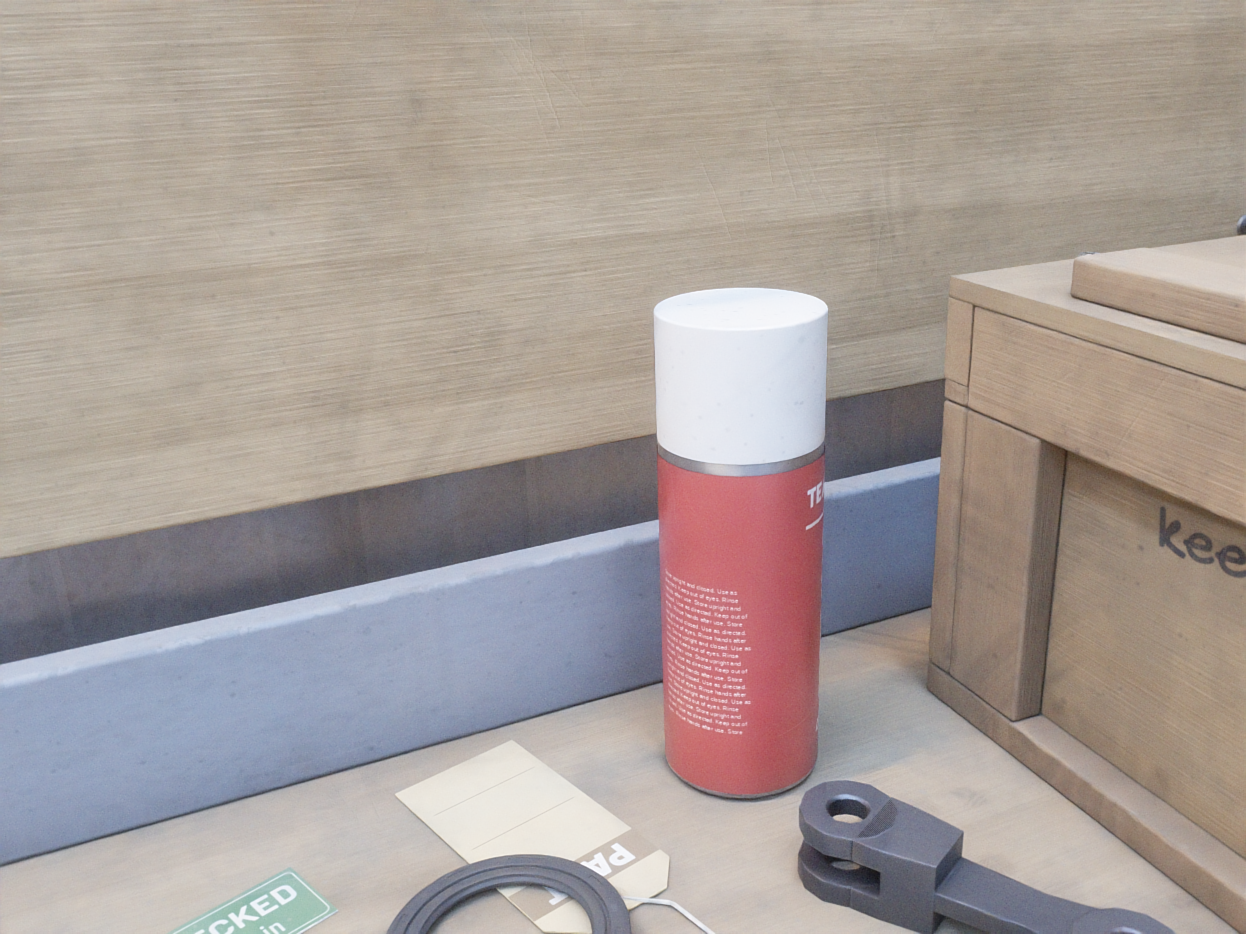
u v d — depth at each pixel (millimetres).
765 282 573
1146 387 419
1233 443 389
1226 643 426
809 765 512
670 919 440
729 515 456
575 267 529
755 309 455
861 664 603
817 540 477
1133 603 465
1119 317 435
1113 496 465
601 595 562
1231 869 431
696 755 501
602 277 536
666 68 518
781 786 502
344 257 485
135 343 461
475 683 547
